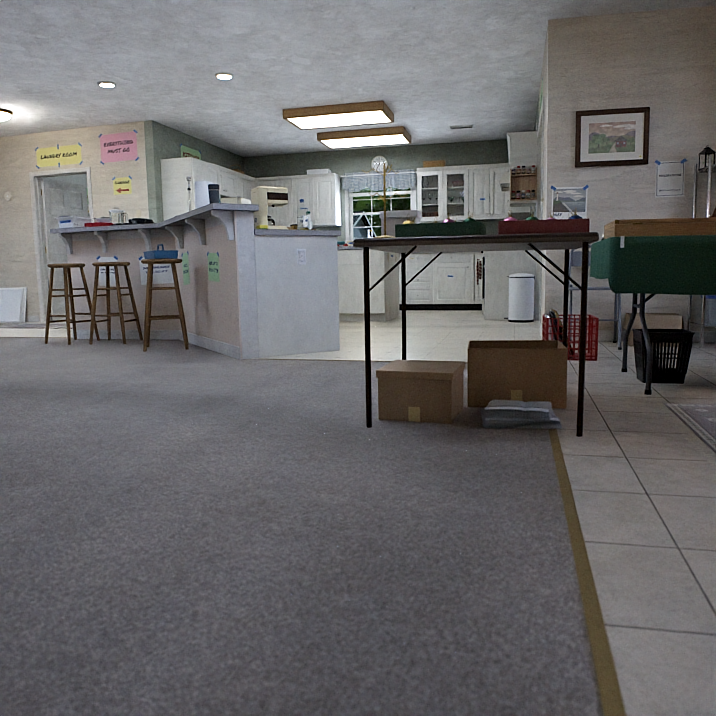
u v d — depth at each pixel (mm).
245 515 1507
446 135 8918
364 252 2256
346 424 2401
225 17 4624
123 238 5730
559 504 1537
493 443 2098
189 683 877
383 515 1493
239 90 6521
